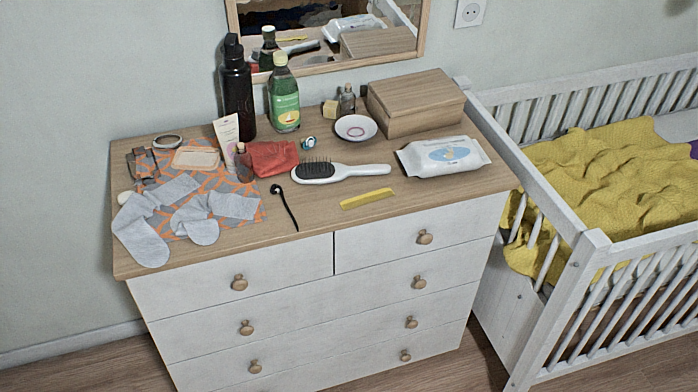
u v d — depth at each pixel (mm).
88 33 1139
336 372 1632
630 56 1713
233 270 1147
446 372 1808
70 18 1107
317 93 1432
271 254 1150
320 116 1400
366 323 1483
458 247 1363
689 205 1495
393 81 1363
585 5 1511
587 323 1951
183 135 1336
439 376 1798
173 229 1111
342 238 1189
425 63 1475
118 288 1712
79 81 1205
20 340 1736
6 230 1422
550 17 1501
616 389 1774
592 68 1696
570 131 1681
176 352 1292
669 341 1904
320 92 1432
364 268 1297
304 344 1456
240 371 1449
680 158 1638
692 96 1964
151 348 1856
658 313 1986
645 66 1660
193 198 1169
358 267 1285
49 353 1810
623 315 1977
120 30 1156
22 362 1798
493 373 1808
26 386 1752
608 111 1871
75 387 1752
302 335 1420
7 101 1185
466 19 1407
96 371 1793
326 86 1425
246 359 1415
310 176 1207
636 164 1573
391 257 1300
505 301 1516
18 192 1354
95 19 1124
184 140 1322
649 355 1864
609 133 1727
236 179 1224
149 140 1320
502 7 1427
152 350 1850
